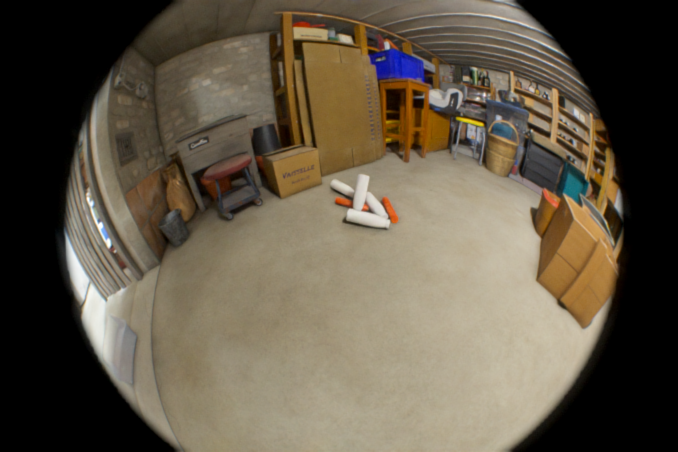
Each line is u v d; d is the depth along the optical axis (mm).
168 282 516
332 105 1090
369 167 1403
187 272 578
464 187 1072
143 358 177
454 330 372
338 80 1018
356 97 1157
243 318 442
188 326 378
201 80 791
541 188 1133
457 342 341
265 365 332
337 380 310
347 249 674
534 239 579
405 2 446
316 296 515
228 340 374
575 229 201
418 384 276
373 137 1420
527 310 325
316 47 803
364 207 848
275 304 491
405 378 296
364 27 907
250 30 697
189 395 178
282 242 726
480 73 1336
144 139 529
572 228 215
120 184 308
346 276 572
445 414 185
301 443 158
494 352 274
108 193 243
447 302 449
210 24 337
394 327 416
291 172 1005
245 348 364
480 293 445
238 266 619
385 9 606
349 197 1002
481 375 237
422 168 1370
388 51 1003
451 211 836
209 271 592
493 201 908
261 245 716
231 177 1444
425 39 1060
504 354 253
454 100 1402
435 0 309
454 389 236
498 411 113
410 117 1247
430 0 330
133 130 365
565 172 766
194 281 542
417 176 1224
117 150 242
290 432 183
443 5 335
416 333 391
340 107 1129
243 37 747
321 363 348
